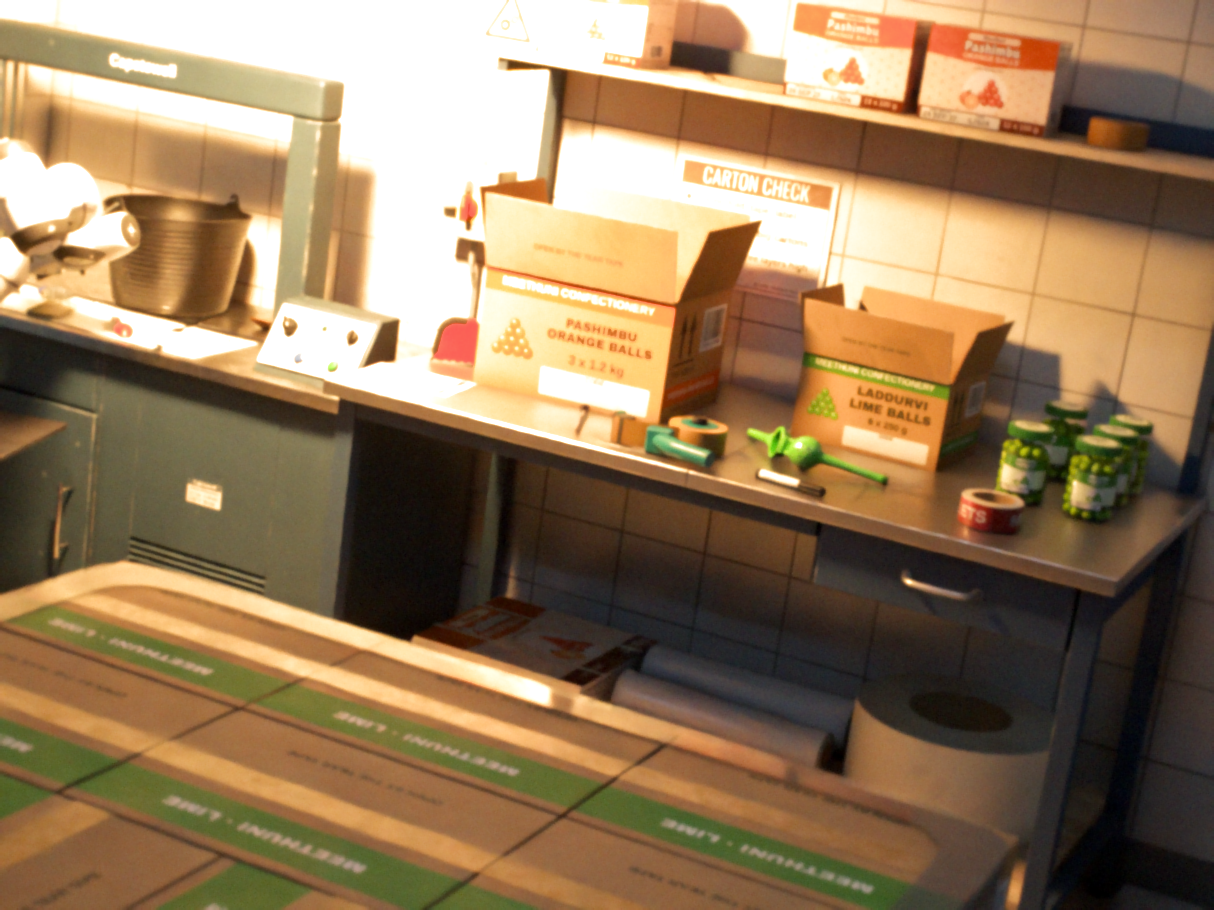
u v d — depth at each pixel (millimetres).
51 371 4591
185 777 2163
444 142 4754
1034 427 3858
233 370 4361
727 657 4664
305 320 4390
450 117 4736
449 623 4476
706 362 4240
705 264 4043
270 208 4991
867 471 3877
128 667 2428
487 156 4665
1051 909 3797
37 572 4684
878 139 4309
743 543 4599
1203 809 4252
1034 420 4267
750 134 4429
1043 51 3891
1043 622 3578
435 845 2087
